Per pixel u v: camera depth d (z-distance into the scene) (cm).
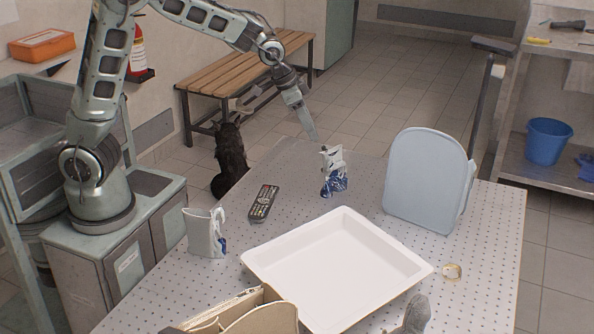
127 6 103.1
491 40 136.9
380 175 164.2
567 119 291.7
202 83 301.8
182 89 304.5
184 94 305.8
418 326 82.6
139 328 110.8
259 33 125.3
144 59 259.4
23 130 166.2
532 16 269.8
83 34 235.8
